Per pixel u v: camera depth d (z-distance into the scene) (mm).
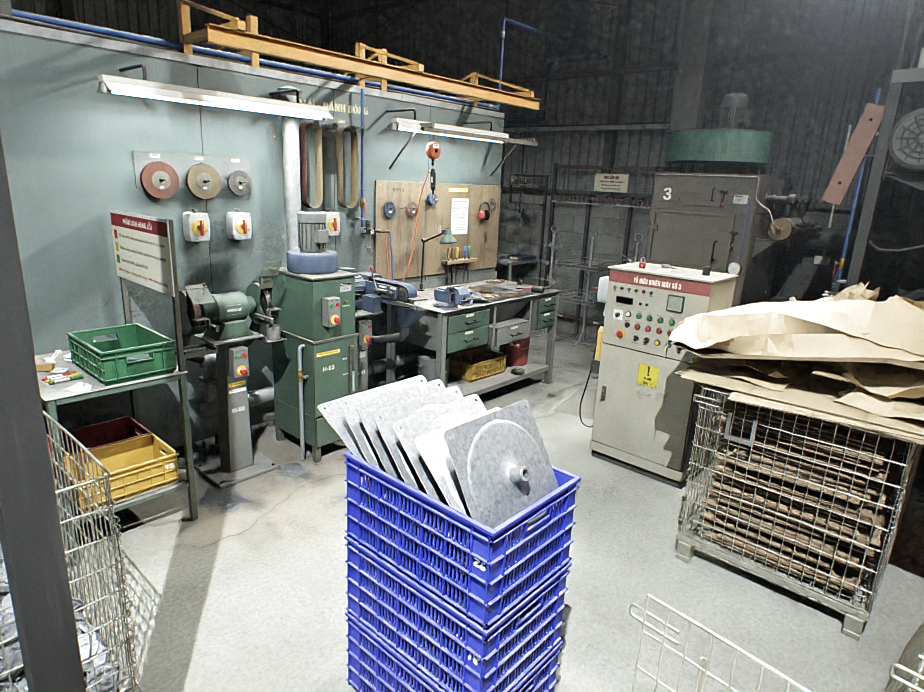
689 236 4999
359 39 9107
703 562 2872
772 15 5394
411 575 1718
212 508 3132
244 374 3299
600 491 3496
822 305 2522
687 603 2581
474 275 5366
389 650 1857
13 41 2655
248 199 3635
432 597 1664
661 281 3393
